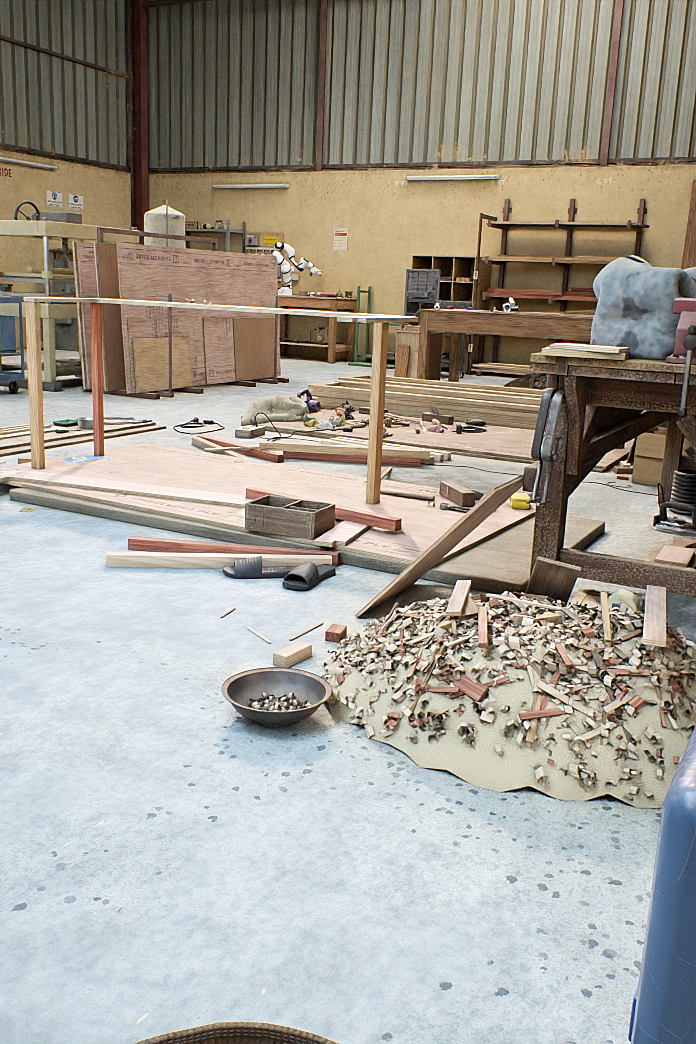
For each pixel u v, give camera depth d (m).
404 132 12.349
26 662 2.555
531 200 11.668
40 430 4.688
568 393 2.688
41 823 1.812
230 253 9.246
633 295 2.610
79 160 13.349
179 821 1.838
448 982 1.442
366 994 1.410
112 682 2.453
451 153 12.117
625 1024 1.373
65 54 12.858
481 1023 1.364
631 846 1.819
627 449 6.328
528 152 11.673
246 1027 0.752
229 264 9.246
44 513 4.143
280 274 13.455
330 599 3.172
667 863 0.316
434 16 11.914
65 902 1.587
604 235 11.352
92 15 13.175
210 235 13.890
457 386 8.317
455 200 12.107
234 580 3.330
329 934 1.537
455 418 7.377
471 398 7.699
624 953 1.522
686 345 2.318
